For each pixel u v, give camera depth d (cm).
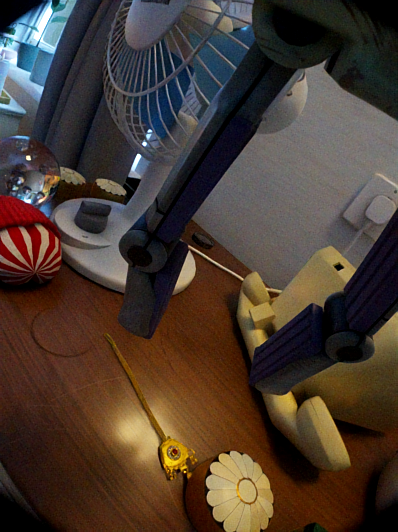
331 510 17.8
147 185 28.0
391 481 19.0
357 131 38.3
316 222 43.5
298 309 26.3
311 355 7.1
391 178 36.8
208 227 54.7
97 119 43.5
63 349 18.4
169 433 17.5
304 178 43.6
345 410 23.7
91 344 20.0
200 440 18.2
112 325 22.5
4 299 18.9
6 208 19.2
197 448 17.6
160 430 17.1
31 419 13.9
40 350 17.4
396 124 35.3
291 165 44.4
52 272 20.8
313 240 44.2
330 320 6.9
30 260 18.7
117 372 19.3
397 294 5.0
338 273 25.0
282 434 21.1
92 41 41.0
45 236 19.9
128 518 12.3
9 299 19.1
